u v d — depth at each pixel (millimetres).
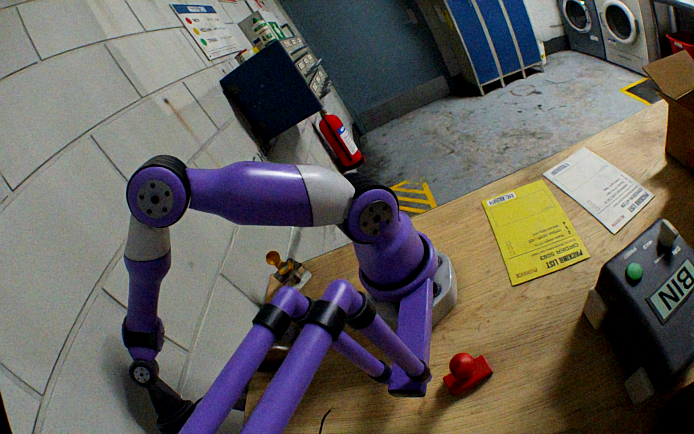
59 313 243
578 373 232
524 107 2160
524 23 2112
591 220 358
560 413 212
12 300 177
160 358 370
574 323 279
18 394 126
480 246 464
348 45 2798
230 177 259
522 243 415
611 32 1539
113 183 411
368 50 2830
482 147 2086
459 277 444
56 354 212
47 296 234
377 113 3296
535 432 214
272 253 641
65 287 268
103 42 434
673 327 119
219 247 626
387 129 3242
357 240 335
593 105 1655
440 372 346
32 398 144
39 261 238
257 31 902
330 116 1714
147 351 274
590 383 212
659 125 343
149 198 222
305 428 371
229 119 884
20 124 232
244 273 670
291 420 392
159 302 421
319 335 144
